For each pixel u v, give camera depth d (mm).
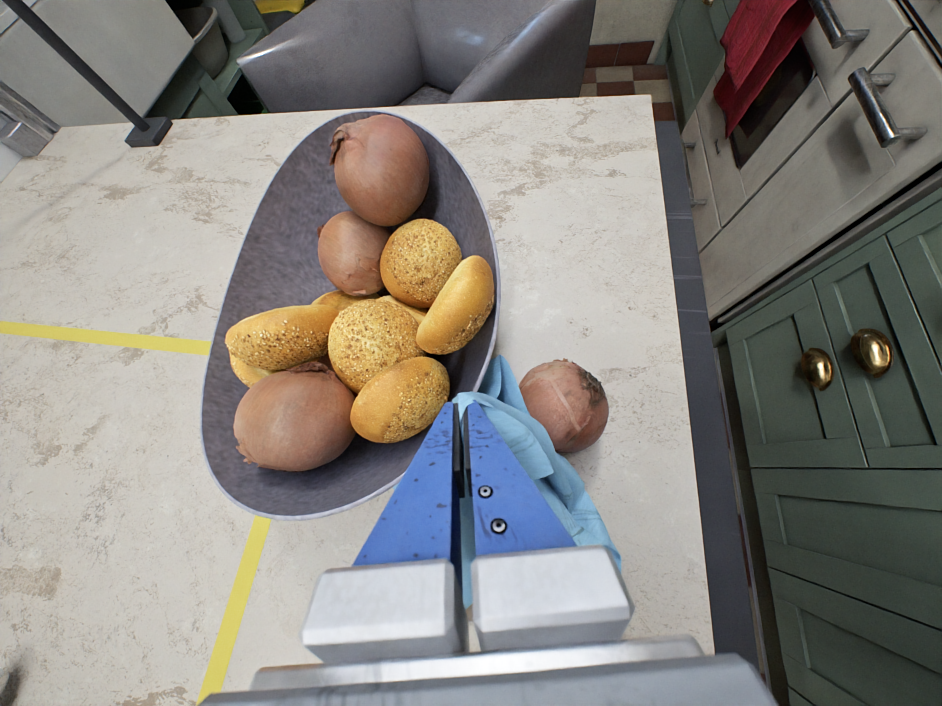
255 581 254
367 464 218
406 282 242
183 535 274
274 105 844
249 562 260
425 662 53
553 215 348
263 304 268
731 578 220
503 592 52
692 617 213
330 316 203
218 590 255
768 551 737
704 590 217
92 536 284
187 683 235
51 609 265
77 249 429
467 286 169
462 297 169
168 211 433
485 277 178
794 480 687
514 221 352
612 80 1636
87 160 505
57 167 510
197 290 374
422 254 233
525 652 52
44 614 265
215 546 268
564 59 752
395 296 258
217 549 266
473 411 106
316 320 193
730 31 852
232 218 411
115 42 748
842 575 575
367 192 206
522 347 298
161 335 356
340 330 192
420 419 195
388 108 453
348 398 197
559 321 302
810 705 609
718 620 213
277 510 163
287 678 53
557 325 301
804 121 695
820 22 610
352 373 197
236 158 456
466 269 173
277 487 187
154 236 418
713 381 268
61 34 658
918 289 497
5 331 390
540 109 413
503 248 341
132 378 340
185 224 419
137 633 251
